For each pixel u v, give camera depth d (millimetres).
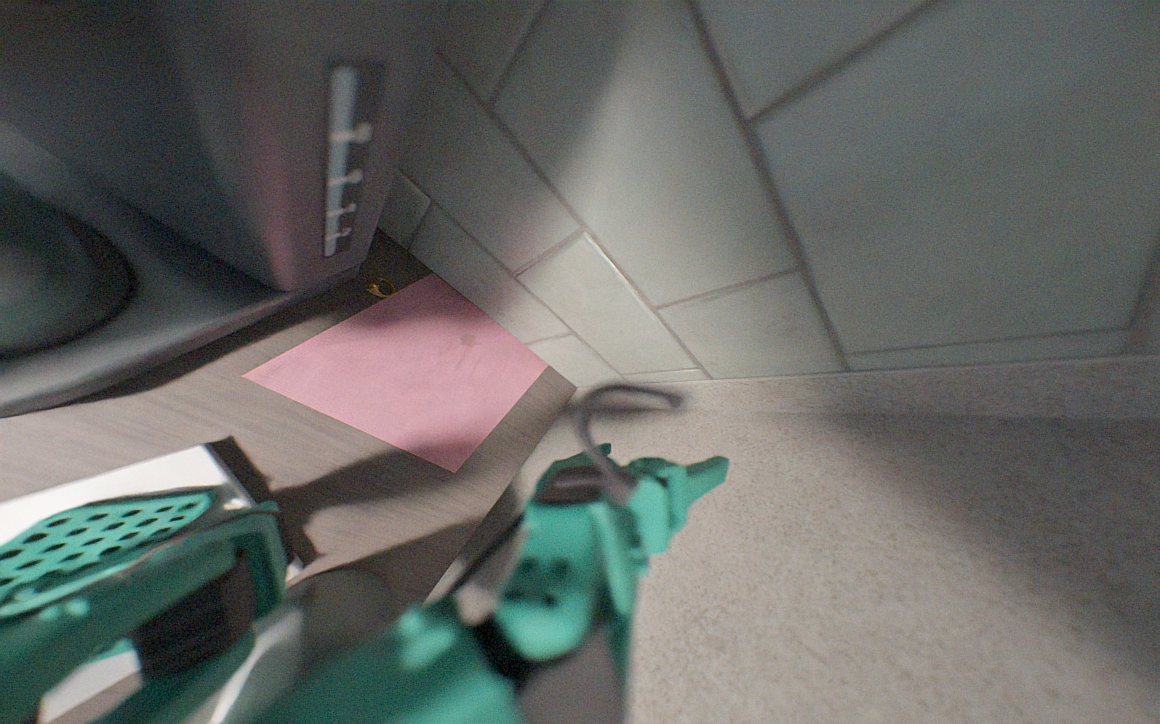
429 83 166
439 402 309
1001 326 154
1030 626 138
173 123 90
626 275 227
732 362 259
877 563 180
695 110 131
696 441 330
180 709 91
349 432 255
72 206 162
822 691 154
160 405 193
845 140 120
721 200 157
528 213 214
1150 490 149
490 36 138
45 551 143
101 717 88
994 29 89
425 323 316
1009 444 191
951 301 153
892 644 154
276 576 134
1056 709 120
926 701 137
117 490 167
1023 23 86
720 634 192
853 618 168
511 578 73
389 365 285
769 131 127
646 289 229
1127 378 156
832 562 191
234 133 88
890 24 96
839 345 204
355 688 53
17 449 159
